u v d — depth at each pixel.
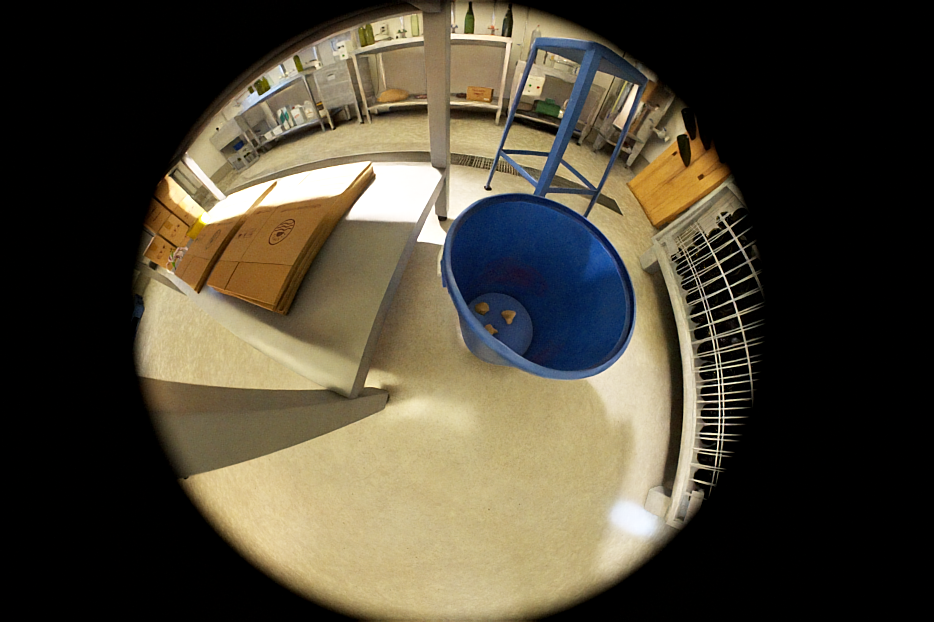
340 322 0.292
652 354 0.492
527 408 0.455
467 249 0.332
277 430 0.111
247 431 0.080
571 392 0.465
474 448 0.419
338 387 0.252
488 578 0.236
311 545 0.252
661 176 0.672
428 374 0.493
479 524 0.328
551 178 0.437
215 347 0.493
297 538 0.254
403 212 0.388
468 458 0.408
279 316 0.295
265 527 0.241
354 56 0.669
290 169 1.089
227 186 1.337
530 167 0.925
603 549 0.225
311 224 0.326
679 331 0.410
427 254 0.638
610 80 0.643
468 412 0.455
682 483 0.169
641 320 0.546
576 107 0.234
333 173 0.414
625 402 0.437
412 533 0.314
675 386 0.433
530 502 0.348
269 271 0.283
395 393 0.472
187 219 0.487
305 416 0.151
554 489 0.357
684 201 0.534
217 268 0.301
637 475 0.329
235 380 0.451
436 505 0.355
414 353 0.513
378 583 0.215
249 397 0.101
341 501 0.341
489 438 0.428
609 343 0.211
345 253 0.346
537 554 0.264
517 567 0.248
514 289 0.535
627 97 0.566
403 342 0.525
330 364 0.265
